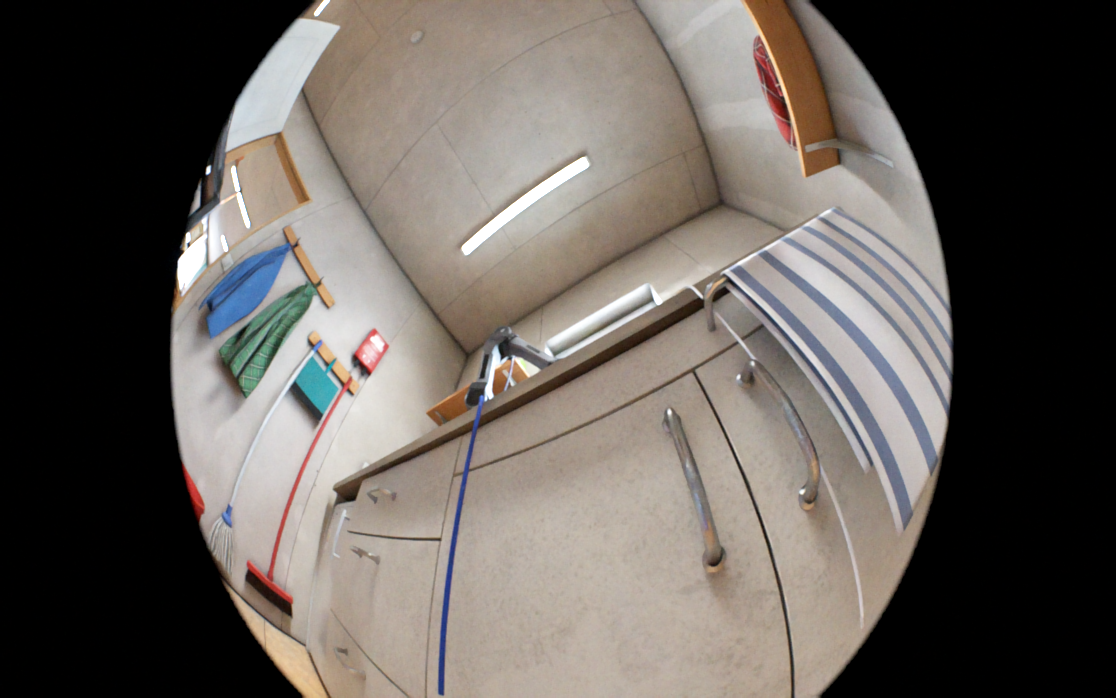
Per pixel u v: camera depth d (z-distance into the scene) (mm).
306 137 780
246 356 403
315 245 1007
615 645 118
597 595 158
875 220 255
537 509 250
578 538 205
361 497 523
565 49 1027
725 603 100
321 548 526
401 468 486
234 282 319
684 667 79
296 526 474
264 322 548
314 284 970
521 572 204
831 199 505
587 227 1817
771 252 204
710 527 121
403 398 1505
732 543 128
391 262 1770
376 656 141
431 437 462
